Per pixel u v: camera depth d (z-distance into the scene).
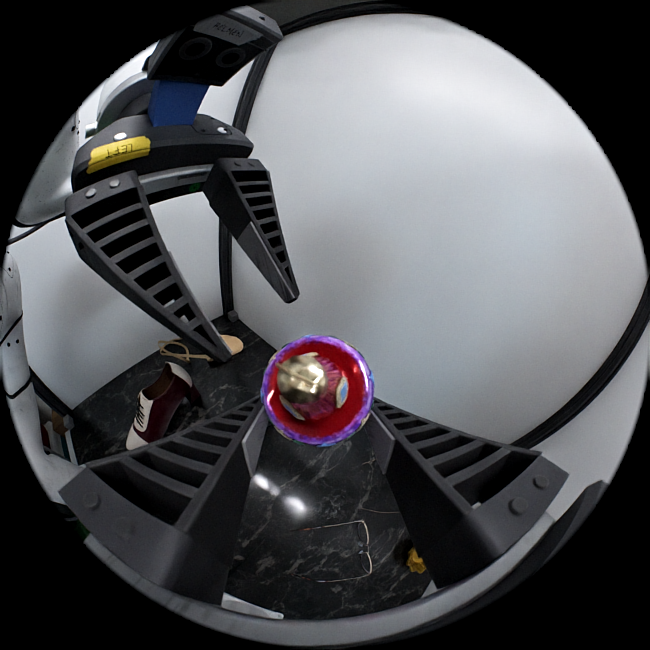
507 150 0.084
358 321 0.341
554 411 0.145
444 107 0.096
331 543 0.183
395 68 0.078
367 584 0.097
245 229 0.078
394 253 0.252
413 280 0.253
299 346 0.080
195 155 0.052
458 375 0.266
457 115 0.094
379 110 0.144
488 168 0.117
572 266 0.086
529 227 0.118
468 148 0.118
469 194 0.153
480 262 0.184
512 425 0.218
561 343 0.127
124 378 0.298
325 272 0.334
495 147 0.093
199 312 0.053
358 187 0.231
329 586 0.095
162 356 0.401
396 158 0.180
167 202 0.254
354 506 0.255
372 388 0.071
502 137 0.077
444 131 0.121
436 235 0.206
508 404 0.217
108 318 0.236
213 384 0.401
